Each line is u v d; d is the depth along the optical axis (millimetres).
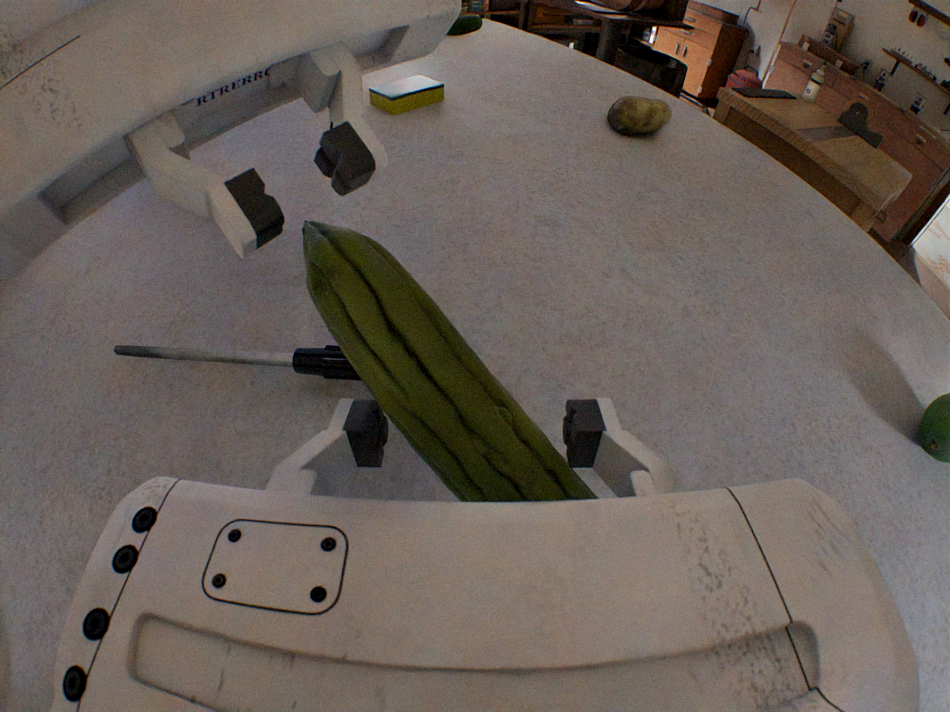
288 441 207
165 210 326
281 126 420
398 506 88
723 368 246
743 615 61
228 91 98
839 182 717
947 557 160
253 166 365
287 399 221
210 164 374
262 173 356
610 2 1399
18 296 262
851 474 203
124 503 81
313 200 327
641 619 64
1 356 221
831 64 1699
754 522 78
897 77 1532
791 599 61
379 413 130
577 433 119
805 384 242
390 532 81
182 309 255
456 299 267
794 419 226
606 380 237
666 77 1753
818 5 1725
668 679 55
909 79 1457
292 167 361
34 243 71
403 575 74
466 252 293
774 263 317
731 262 310
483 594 70
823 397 237
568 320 262
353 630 64
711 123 503
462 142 391
